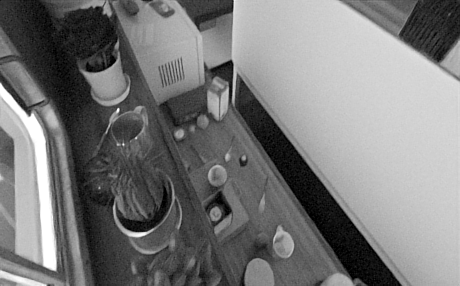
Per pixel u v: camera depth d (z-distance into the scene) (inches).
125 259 17.35
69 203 17.18
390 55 28.05
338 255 56.76
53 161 18.55
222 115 42.86
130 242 18.01
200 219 19.03
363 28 29.86
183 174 21.08
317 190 65.91
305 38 39.11
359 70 32.32
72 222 16.45
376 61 29.80
